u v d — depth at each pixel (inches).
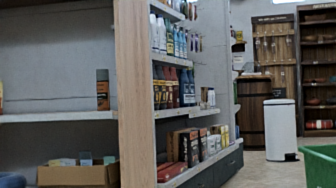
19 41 96.49
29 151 95.42
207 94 160.44
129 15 80.88
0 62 97.55
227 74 168.76
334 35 288.39
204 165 118.60
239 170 172.05
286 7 308.04
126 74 78.37
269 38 310.07
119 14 76.90
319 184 50.32
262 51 311.49
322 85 300.20
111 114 76.67
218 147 137.94
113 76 91.04
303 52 303.59
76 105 92.94
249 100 230.16
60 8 94.24
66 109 93.48
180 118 130.55
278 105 189.59
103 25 91.78
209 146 129.15
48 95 94.56
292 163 183.73
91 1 92.53
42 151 94.67
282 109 189.40
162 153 142.88
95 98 91.92
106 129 91.20
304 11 303.91
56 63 94.24
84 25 92.82
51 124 94.26
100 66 91.78
